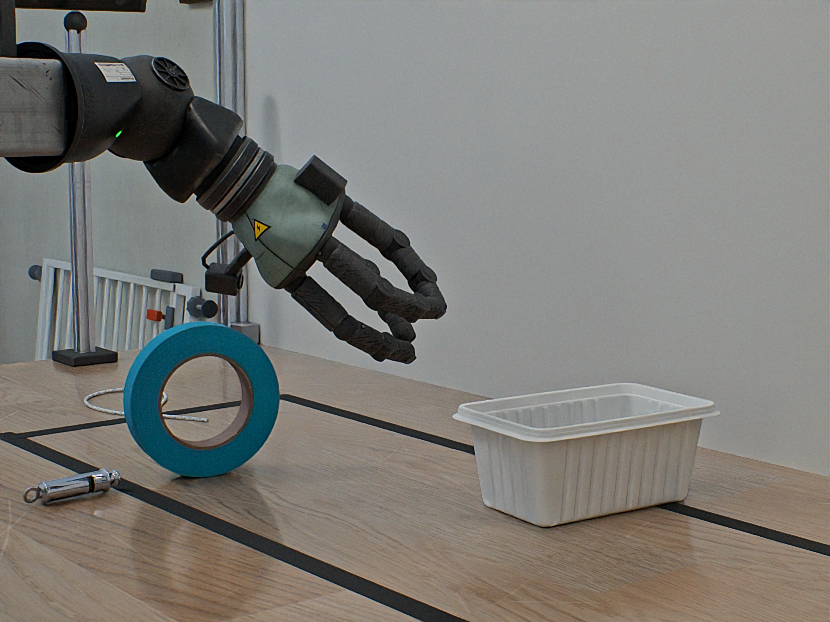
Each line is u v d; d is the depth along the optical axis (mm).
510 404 1121
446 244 1555
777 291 1214
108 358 1724
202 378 1626
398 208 1617
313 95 1729
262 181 995
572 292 1409
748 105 1222
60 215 3472
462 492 1139
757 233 1226
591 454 1045
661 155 1303
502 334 1496
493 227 1493
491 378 1516
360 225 1047
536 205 1439
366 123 1650
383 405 1478
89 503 1103
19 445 1294
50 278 3486
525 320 1466
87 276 1718
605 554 979
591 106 1367
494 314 1503
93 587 907
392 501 1112
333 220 1009
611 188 1356
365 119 1651
